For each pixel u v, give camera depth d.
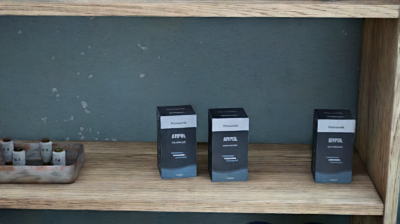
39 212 1.519
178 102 1.438
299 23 1.382
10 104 1.452
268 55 1.403
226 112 1.251
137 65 1.420
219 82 1.423
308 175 1.279
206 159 1.357
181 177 1.267
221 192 1.206
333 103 1.425
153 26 1.396
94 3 1.088
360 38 1.385
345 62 1.400
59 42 1.412
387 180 1.144
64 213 1.517
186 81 1.425
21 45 1.416
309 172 1.293
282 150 1.405
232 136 1.228
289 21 1.382
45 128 1.464
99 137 1.466
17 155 1.249
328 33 1.385
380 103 1.200
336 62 1.401
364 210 1.164
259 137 1.452
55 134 1.467
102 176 1.275
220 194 1.198
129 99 1.440
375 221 1.229
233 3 1.081
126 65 1.420
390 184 1.145
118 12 1.090
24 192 1.206
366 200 1.174
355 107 1.425
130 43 1.407
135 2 1.092
